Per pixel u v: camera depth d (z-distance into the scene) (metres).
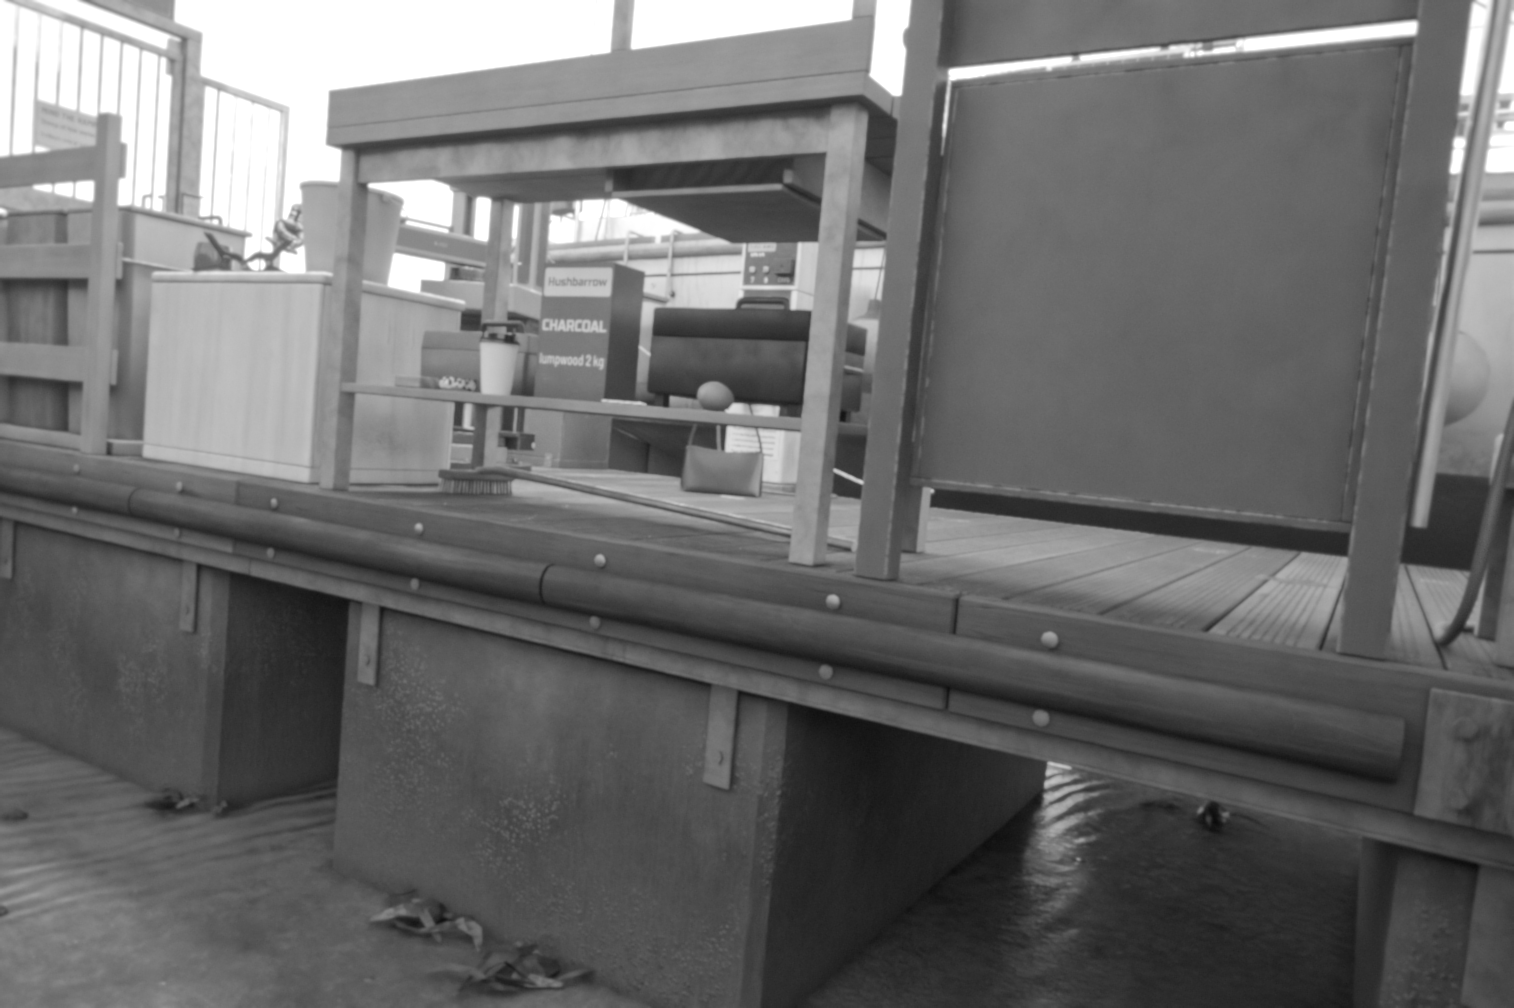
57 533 3.292
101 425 2.979
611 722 2.183
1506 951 1.401
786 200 2.034
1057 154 1.664
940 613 1.678
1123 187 1.613
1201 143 1.556
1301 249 1.491
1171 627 1.531
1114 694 1.501
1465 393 3.351
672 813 2.106
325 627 3.178
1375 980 1.676
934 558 2.209
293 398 2.678
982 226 1.727
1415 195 1.370
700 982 2.076
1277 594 2.113
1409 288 1.375
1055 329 1.668
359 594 2.451
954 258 1.752
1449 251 1.610
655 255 5.394
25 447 3.132
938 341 1.767
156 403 2.989
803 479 1.872
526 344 2.466
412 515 2.292
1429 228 1.363
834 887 2.288
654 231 5.739
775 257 4.315
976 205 1.731
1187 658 1.491
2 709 3.480
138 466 2.829
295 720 3.124
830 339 1.842
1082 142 1.644
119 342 3.068
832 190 1.837
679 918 2.100
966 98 1.738
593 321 2.264
